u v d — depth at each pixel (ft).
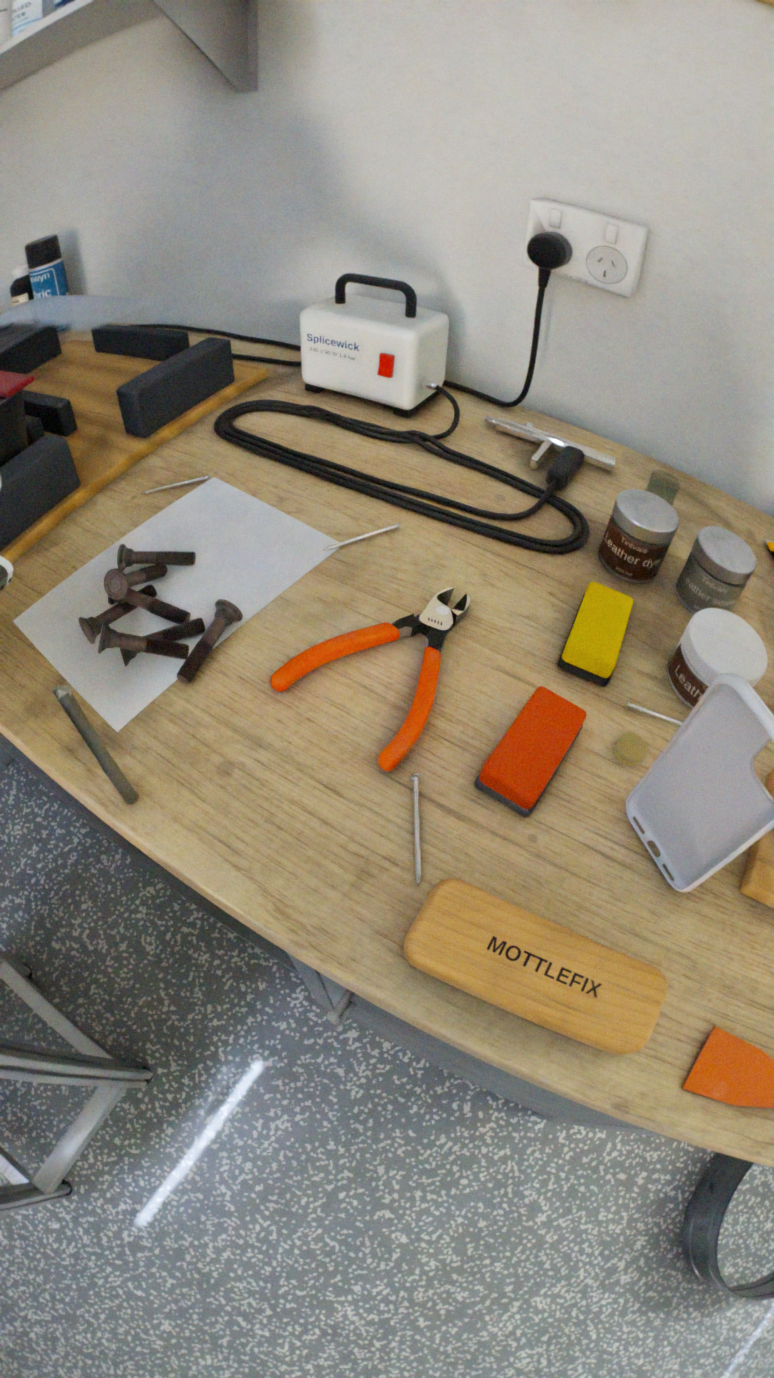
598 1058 0.928
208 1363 1.908
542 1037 0.958
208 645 1.399
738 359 1.596
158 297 2.666
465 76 1.216
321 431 2.012
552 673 1.425
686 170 1.171
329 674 1.407
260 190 1.937
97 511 1.760
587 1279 2.373
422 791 1.245
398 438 1.958
